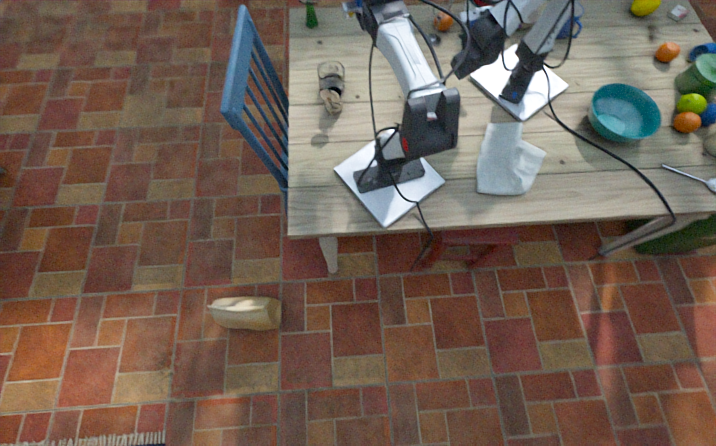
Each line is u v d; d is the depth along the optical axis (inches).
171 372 59.78
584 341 62.87
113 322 62.70
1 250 67.35
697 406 59.20
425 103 23.51
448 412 58.21
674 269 68.26
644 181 41.57
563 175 41.69
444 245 53.83
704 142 43.55
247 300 55.84
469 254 68.74
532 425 57.70
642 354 62.25
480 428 57.41
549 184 41.19
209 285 65.52
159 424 56.83
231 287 65.43
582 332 63.46
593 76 47.68
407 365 60.85
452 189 40.72
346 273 66.83
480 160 42.21
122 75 84.25
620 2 53.42
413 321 63.67
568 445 56.72
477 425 57.57
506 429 57.42
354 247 68.82
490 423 57.71
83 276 65.77
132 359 60.44
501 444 56.60
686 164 42.58
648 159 42.76
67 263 66.62
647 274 67.79
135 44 88.12
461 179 41.26
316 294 65.22
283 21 92.11
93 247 67.94
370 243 69.20
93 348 61.04
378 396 58.93
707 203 40.61
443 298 65.35
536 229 70.95
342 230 38.55
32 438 55.79
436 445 56.42
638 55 49.32
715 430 57.89
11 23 90.12
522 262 68.26
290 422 57.26
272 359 60.83
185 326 62.65
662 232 55.47
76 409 57.47
